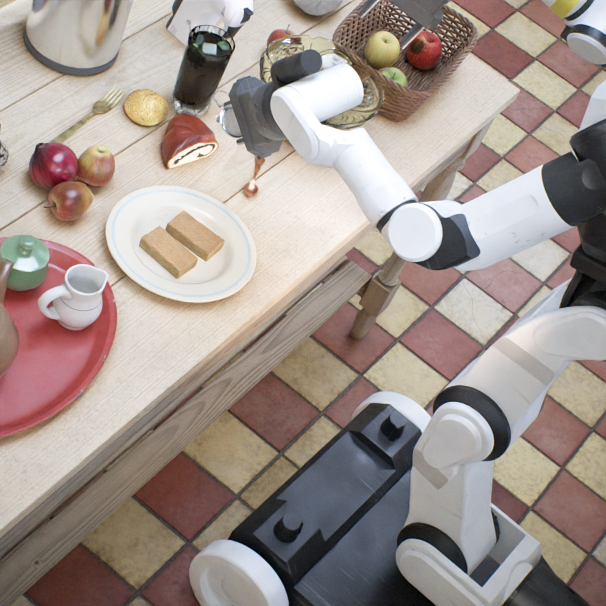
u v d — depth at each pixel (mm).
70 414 2058
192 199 2380
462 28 2819
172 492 2965
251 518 2754
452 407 2442
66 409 2062
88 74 2524
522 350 2313
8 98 2436
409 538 2684
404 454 2947
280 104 2070
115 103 2499
